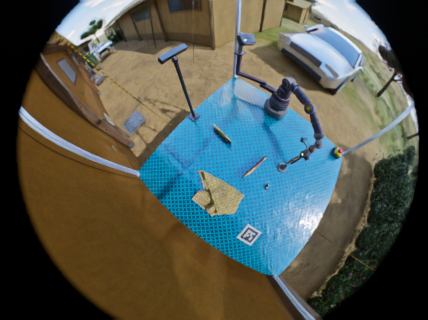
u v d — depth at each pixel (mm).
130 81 2268
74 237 111
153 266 296
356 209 1081
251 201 608
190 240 734
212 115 795
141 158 1579
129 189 723
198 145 727
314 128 496
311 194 592
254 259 484
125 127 1734
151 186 649
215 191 595
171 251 478
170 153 716
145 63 2514
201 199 615
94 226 235
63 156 276
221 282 406
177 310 121
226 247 523
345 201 1191
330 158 660
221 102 831
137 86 2152
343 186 1285
